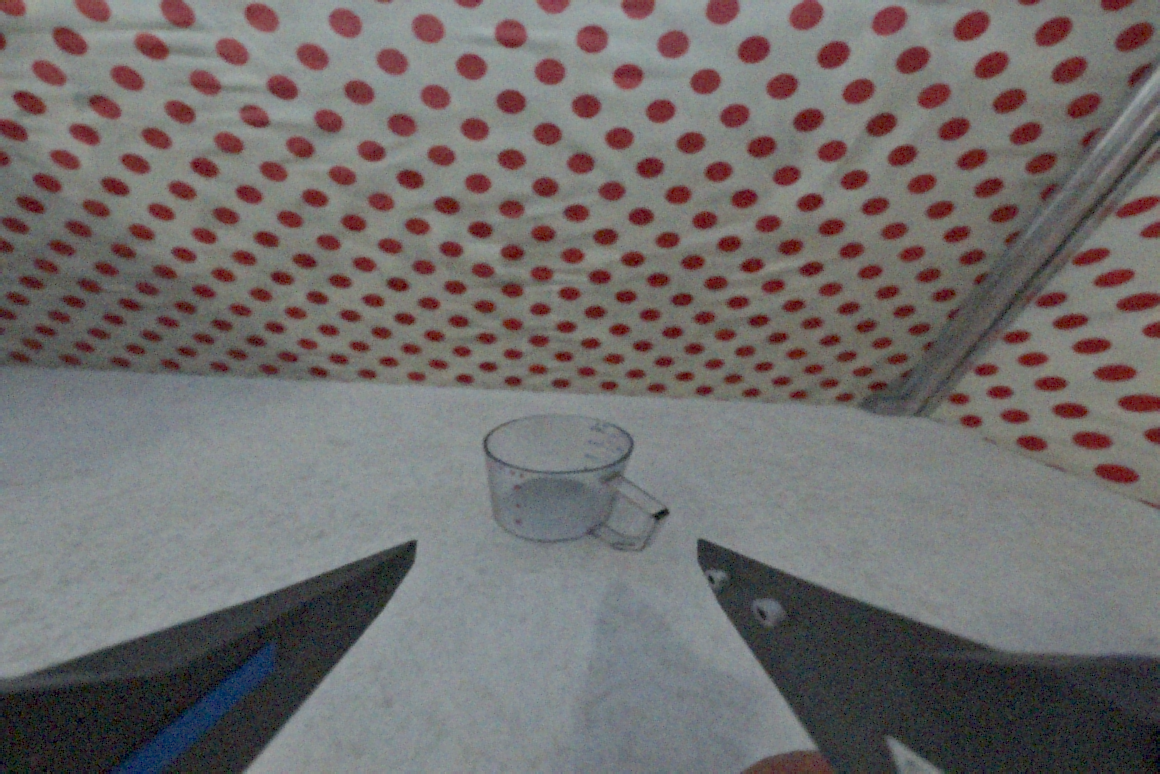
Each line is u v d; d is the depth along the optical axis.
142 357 0.389
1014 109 0.255
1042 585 0.159
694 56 0.241
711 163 0.276
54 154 0.279
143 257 0.326
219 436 0.258
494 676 0.111
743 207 0.294
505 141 0.270
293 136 0.270
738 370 0.388
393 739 0.094
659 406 0.377
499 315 0.354
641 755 0.094
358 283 0.337
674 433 0.308
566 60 0.243
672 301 0.343
